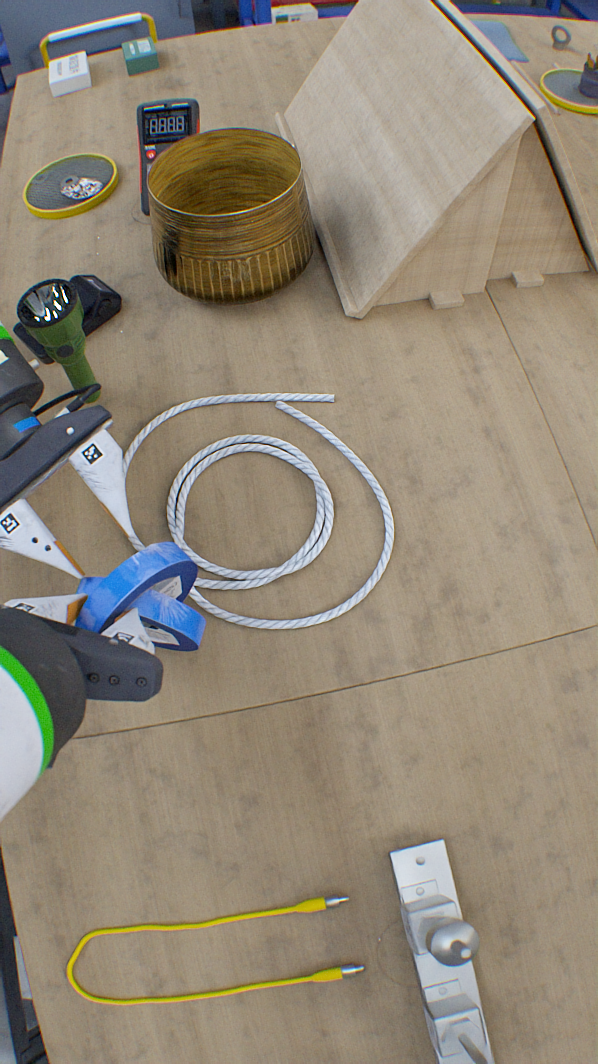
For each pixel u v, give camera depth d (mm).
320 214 879
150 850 599
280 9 2198
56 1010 532
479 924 562
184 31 2115
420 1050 514
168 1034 525
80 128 1031
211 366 806
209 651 674
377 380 792
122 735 643
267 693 657
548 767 619
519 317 828
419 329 821
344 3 2511
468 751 629
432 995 517
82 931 566
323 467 749
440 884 562
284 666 667
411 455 752
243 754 634
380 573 693
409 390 786
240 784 623
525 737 631
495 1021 522
